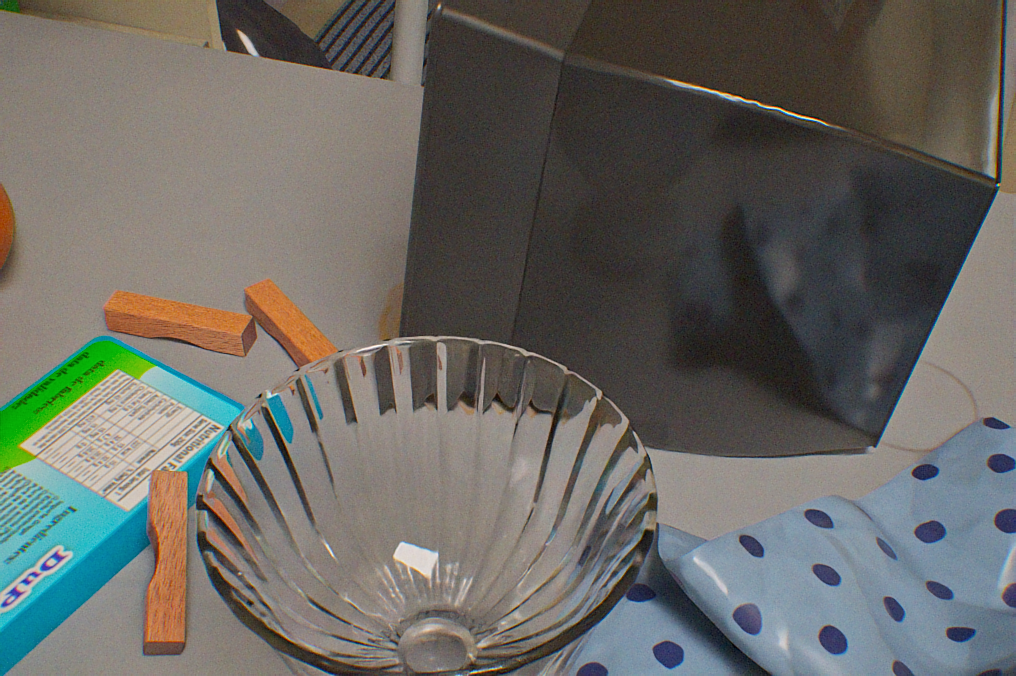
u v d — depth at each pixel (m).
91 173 0.644
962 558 0.468
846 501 0.467
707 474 0.504
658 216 0.441
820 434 0.498
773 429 0.496
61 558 0.453
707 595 0.410
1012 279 0.585
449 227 0.458
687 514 0.490
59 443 0.491
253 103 0.688
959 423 0.523
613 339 0.481
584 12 0.433
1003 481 0.479
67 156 0.654
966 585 0.463
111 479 0.479
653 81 0.410
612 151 0.430
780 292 0.452
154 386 0.513
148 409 0.504
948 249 0.437
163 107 0.685
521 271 0.474
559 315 0.481
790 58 0.427
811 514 0.449
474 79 0.418
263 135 0.667
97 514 0.467
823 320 0.459
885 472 0.504
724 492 0.497
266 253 0.600
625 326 0.475
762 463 0.508
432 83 0.417
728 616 0.409
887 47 0.447
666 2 0.440
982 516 0.472
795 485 0.500
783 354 0.470
